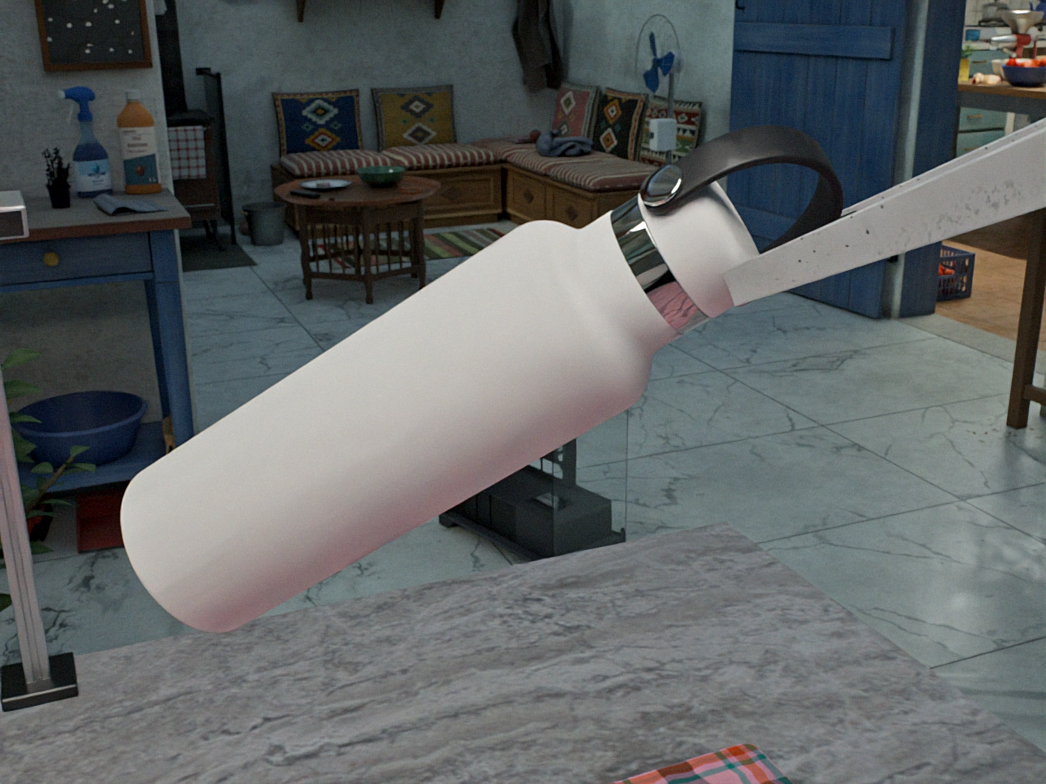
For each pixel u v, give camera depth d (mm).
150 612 2559
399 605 1151
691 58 5842
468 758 922
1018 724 2132
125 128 2843
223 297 5172
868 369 4093
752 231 5207
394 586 2655
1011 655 2350
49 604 2598
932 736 940
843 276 4781
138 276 2659
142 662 1060
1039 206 308
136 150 2862
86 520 2999
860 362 4169
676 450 3406
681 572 1208
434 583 1193
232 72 6514
